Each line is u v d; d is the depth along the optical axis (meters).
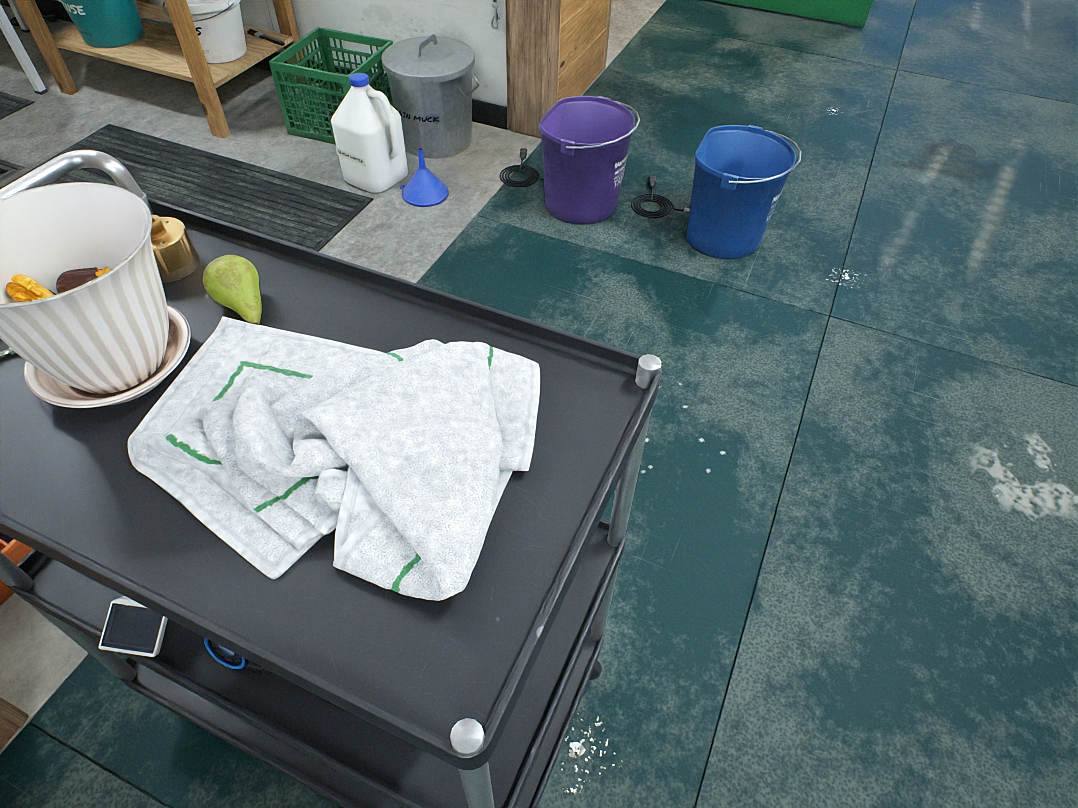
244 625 0.599
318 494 0.640
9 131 2.757
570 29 2.675
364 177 2.473
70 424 0.737
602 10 2.919
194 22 2.586
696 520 1.659
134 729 1.342
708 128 2.852
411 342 0.823
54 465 0.703
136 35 2.826
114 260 0.768
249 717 0.862
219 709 1.223
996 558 1.606
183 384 0.770
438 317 0.851
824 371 1.980
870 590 1.550
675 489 1.715
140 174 2.560
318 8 2.807
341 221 2.392
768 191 2.103
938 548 1.620
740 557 1.598
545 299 2.160
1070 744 1.349
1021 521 1.670
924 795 1.288
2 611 1.489
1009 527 1.659
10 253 0.714
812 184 2.597
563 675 0.901
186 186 2.514
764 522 1.658
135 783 1.282
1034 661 1.452
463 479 0.648
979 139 2.827
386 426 0.686
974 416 1.880
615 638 1.471
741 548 1.613
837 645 1.468
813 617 1.507
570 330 2.073
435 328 0.839
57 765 1.299
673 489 1.715
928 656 1.456
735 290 2.201
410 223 2.403
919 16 3.628
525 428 0.734
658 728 1.357
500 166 2.645
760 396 1.915
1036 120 2.935
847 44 3.394
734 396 1.914
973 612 1.520
